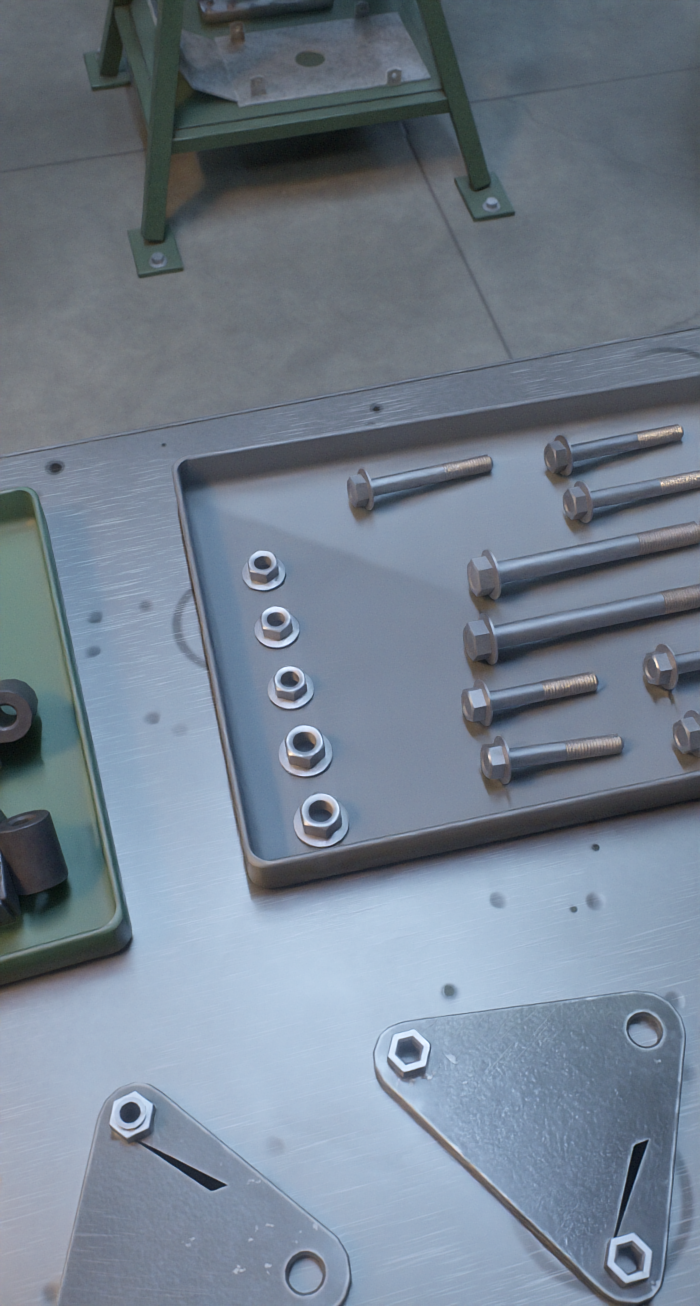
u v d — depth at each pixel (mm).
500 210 2019
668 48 2306
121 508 557
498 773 467
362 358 1837
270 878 444
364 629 517
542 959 441
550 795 474
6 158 2103
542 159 2113
